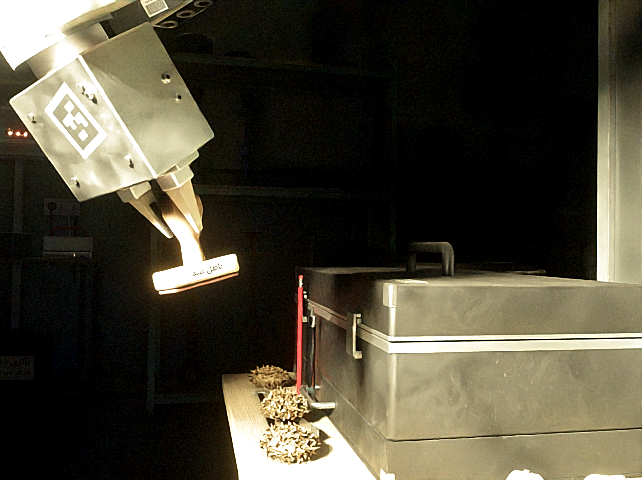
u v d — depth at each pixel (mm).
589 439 609
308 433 667
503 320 592
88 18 363
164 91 399
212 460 2190
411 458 570
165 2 458
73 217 3105
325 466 639
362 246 3421
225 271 465
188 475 2042
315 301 919
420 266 1374
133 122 379
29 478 1994
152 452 2265
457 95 3558
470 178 3565
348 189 3006
